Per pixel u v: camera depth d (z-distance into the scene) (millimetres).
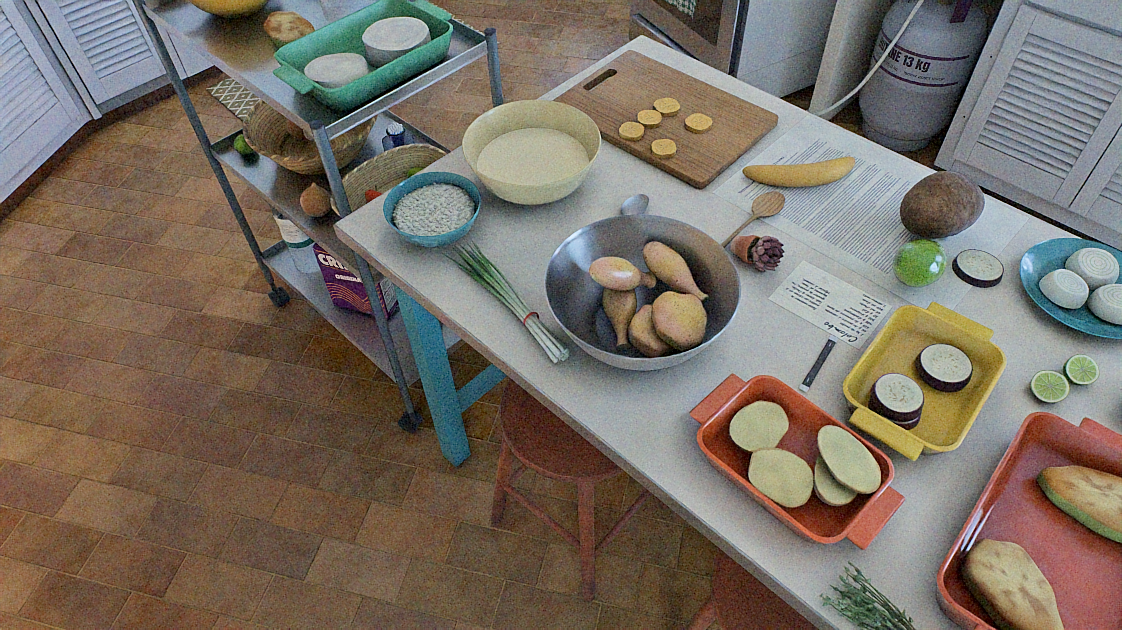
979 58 2171
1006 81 2134
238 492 1837
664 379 1070
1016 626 811
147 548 1752
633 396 1053
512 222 1281
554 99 1471
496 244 1249
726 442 996
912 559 898
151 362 2094
